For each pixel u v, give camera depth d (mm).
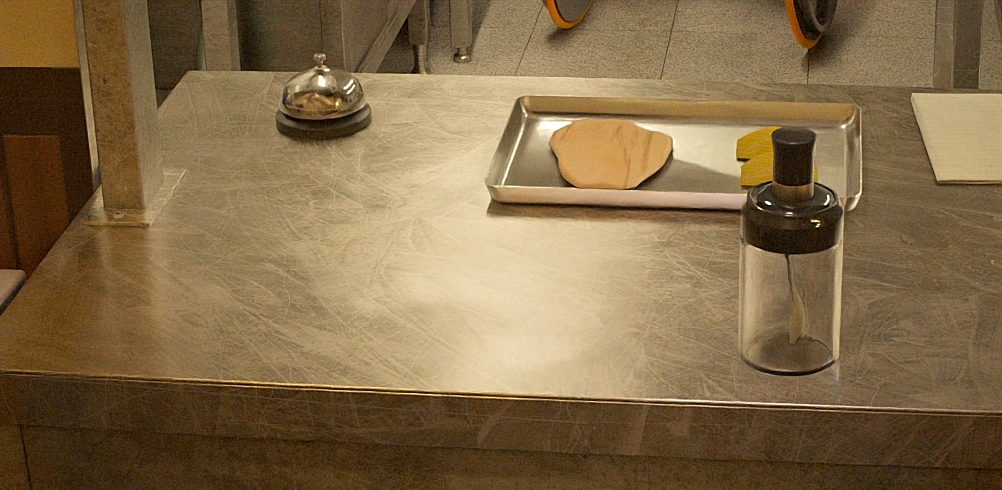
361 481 1543
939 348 1522
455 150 1872
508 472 1522
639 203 1743
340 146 1888
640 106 1916
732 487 1503
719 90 1982
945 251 1663
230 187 1815
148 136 1773
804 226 1442
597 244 1693
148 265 1683
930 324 1555
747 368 1505
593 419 1483
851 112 1889
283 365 1529
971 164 1801
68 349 1559
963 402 1451
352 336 1566
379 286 1638
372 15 4029
